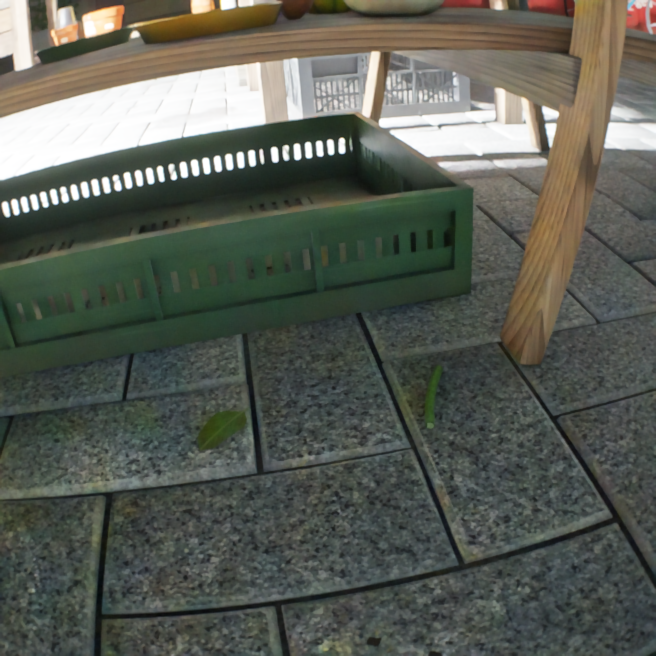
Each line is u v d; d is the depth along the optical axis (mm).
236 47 369
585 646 258
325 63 1239
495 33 387
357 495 382
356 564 334
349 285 567
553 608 286
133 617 309
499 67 499
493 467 391
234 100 1733
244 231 515
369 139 815
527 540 334
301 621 302
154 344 550
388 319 568
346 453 420
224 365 522
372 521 362
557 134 417
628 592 282
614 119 1305
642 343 496
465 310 571
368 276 571
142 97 2093
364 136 837
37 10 5374
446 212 555
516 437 413
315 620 302
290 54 377
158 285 645
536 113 981
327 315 574
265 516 372
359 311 579
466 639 279
